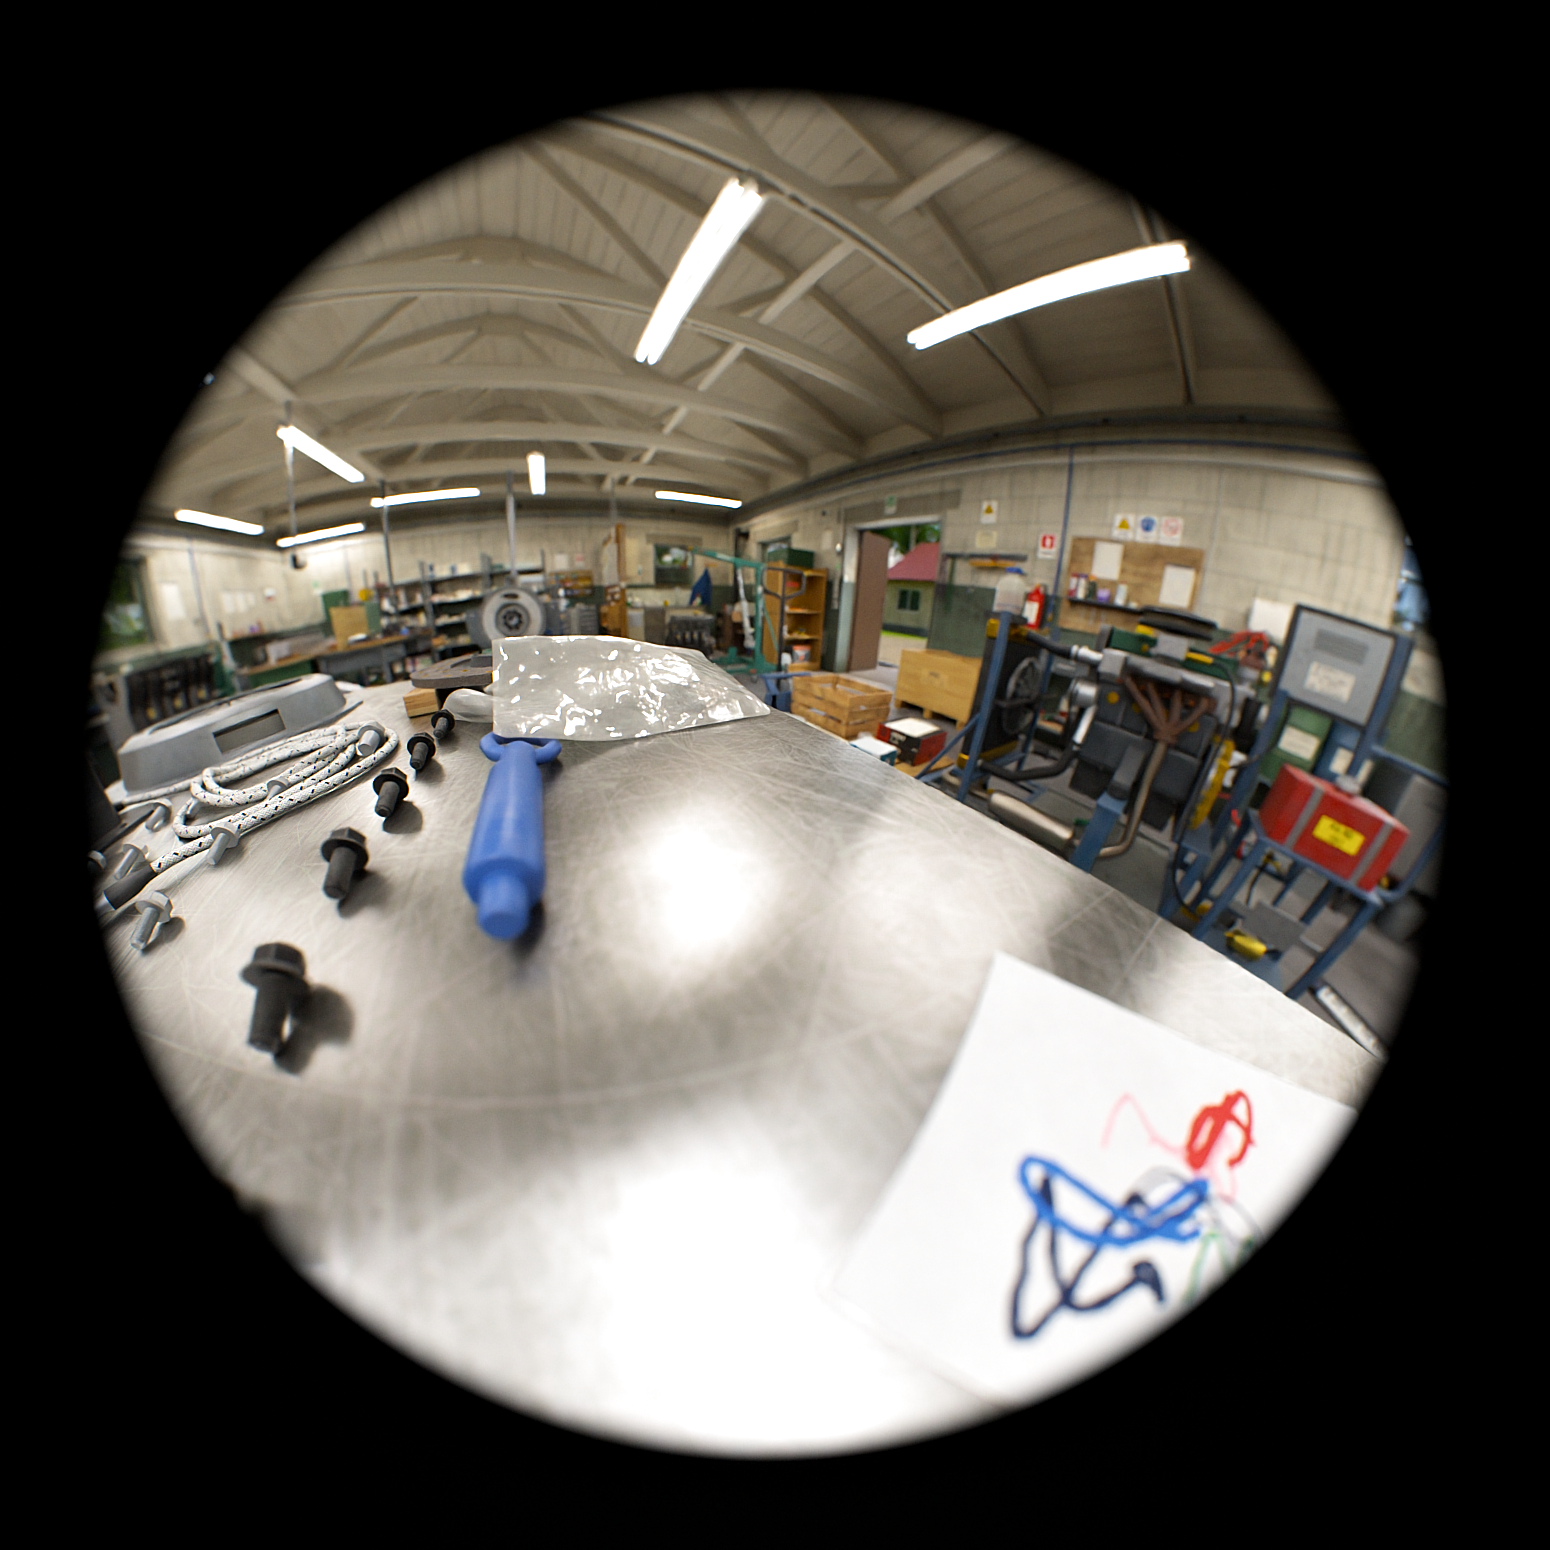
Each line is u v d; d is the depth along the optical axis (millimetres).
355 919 66
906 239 1041
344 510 2971
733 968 74
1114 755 948
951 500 2984
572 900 88
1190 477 1275
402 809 116
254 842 78
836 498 4223
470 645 5261
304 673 1764
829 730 2407
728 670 4034
